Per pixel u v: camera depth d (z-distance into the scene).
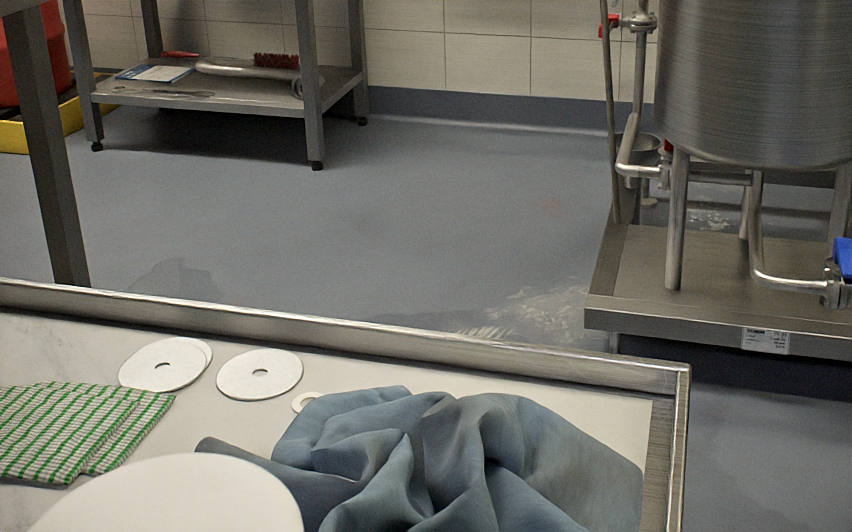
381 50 3.240
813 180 2.481
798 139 1.643
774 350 1.794
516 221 2.558
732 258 2.038
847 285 1.520
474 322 2.096
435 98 3.252
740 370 1.916
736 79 1.637
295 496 0.427
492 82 3.181
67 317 0.636
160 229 2.551
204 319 0.610
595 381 0.553
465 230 2.513
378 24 3.209
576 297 2.187
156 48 3.353
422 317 2.119
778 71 1.605
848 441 1.713
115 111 3.447
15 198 2.755
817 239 2.434
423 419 0.468
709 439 1.722
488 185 2.781
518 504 0.433
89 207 2.689
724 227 2.505
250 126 3.279
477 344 0.565
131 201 2.721
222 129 3.256
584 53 3.067
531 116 3.188
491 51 3.143
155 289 2.255
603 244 2.107
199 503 0.210
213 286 2.263
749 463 1.662
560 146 3.057
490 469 0.456
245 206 2.676
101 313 0.630
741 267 2.001
